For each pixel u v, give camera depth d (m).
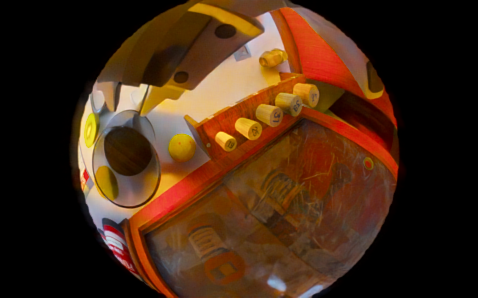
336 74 0.221
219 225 0.363
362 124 0.658
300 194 0.296
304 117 0.338
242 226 0.361
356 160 0.267
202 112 0.247
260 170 0.352
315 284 0.112
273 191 0.338
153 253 0.204
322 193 0.471
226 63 0.226
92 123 0.093
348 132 0.241
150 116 0.195
